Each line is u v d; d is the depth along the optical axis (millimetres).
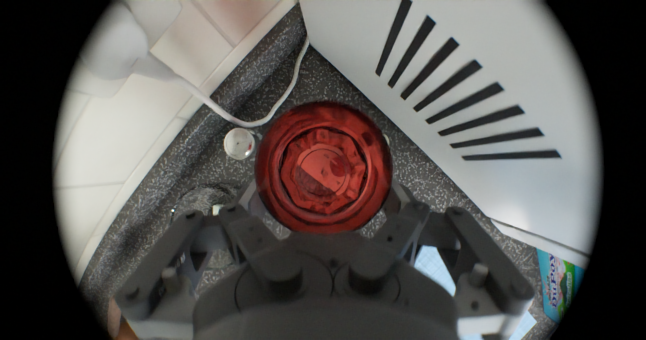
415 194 314
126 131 207
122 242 315
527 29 75
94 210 240
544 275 298
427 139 253
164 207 333
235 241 95
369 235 319
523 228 224
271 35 268
